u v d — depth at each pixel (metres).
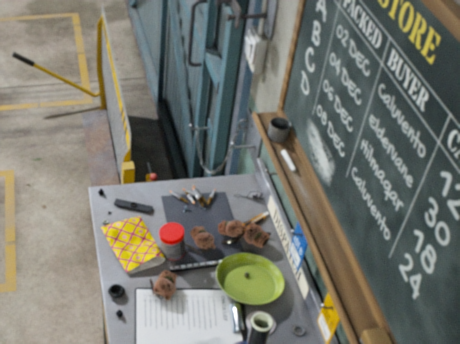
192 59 3.057
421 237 1.260
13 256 3.218
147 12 4.278
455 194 1.132
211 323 1.865
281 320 1.879
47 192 3.534
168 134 3.681
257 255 2.012
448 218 1.161
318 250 1.618
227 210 2.181
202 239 2.020
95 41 4.614
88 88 4.209
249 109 2.375
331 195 1.676
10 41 4.615
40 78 4.289
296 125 1.875
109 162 3.684
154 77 4.075
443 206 1.174
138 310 1.896
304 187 1.776
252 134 2.358
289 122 1.901
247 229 2.065
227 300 1.922
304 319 1.881
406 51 1.244
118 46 4.568
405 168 1.296
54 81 4.264
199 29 2.671
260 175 2.239
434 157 1.187
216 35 2.566
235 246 2.071
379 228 1.431
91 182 3.590
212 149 2.613
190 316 1.882
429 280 1.244
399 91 1.287
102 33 3.606
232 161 2.698
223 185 2.271
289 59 1.856
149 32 4.234
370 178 1.451
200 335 1.837
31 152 3.765
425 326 1.273
